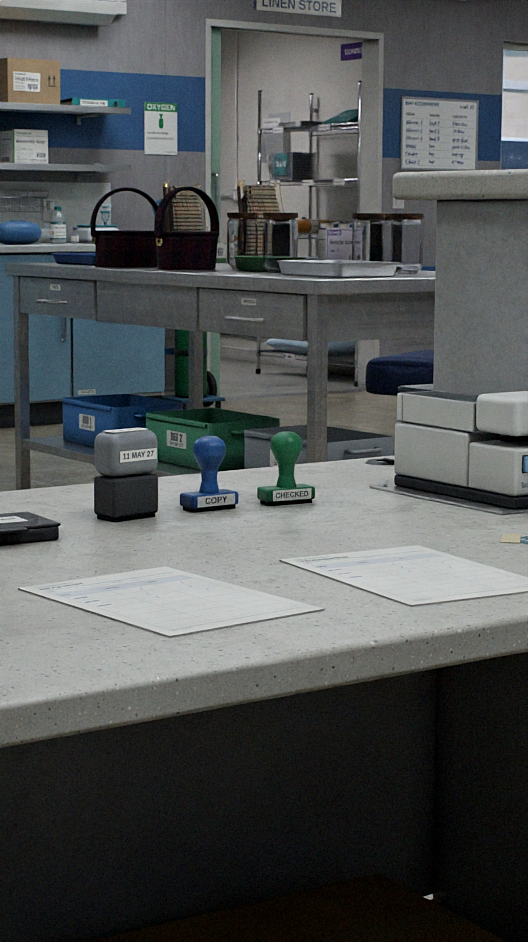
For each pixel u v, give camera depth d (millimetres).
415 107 10677
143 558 1576
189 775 2102
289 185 11403
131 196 9630
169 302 5284
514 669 2185
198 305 5170
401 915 2051
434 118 10772
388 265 4870
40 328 8750
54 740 1989
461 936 1991
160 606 1375
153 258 5725
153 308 5362
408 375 6682
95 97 9430
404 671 1293
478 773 2256
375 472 2117
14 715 1110
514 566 1549
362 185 10692
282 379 11474
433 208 10858
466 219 2194
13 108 8865
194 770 2105
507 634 1348
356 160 11596
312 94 11849
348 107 11622
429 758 2320
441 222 2233
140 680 1164
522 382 2134
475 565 1545
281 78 12206
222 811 2137
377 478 2068
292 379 11478
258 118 11636
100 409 5873
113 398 6231
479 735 2249
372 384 6786
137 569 1527
